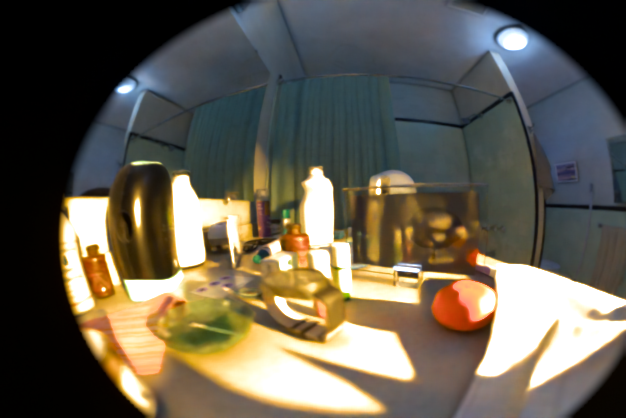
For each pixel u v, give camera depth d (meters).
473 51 0.750
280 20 0.450
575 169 1.049
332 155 0.877
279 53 0.648
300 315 0.162
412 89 1.505
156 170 0.151
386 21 0.572
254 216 0.790
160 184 0.161
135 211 0.123
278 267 0.184
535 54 0.501
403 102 1.538
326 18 0.531
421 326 0.139
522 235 1.057
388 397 0.068
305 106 0.820
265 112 0.750
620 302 0.051
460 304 0.118
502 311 0.106
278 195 0.923
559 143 1.157
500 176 1.221
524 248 1.037
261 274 0.279
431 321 0.145
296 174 0.889
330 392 0.073
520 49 0.524
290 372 0.087
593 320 0.057
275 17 0.391
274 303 0.149
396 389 0.074
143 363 0.050
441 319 0.125
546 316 0.089
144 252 0.137
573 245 1.222
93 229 0.116
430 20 0.506
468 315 0.111
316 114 0.832
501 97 0.803
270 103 0.776
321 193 0.525
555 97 0.897
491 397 0.051
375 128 0.855
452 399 0.059
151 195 0.144
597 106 0.499
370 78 0.792
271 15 0.352
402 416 0.054
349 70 1.263
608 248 0.747
